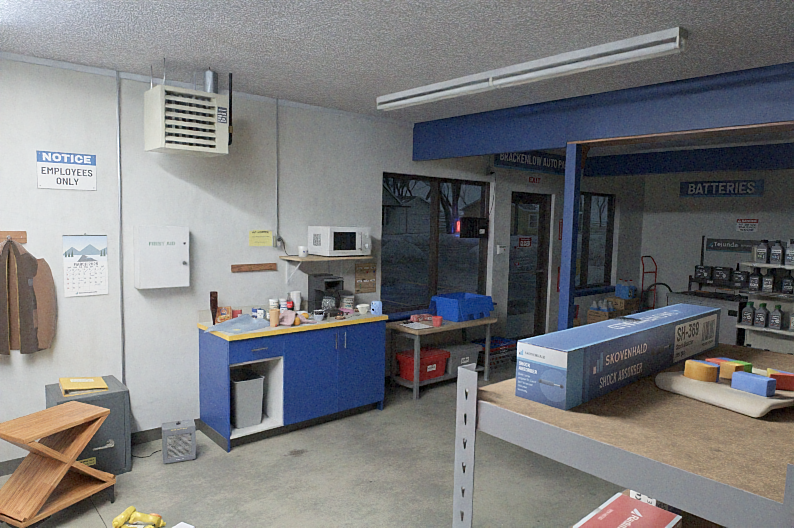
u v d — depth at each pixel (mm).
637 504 1047
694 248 8833
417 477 3763
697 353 1090
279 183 4798
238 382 4174
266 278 4789
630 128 4018
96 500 3342
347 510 3315
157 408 4255
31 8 2679
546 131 4557
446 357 5726
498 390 842
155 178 4109
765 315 5776
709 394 798
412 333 5313
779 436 678
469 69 3639
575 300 8194
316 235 4895
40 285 3575
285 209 4858
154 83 4034
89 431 3143
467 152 5220
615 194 8913
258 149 4642
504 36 2964
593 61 3089
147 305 4145
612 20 2681
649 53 2861
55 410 3202
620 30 2818
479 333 6771
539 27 2810
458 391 824
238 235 4586
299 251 4744
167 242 4060
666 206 9142
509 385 869
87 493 3138
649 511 1022
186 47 3286
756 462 602
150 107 3632
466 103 4714
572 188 4403
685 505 582
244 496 3447
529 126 4681
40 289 3576
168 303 4248
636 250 9380
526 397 803
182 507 3295
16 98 3498
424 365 5550
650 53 2858
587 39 2974
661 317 1037
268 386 4507
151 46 3277
